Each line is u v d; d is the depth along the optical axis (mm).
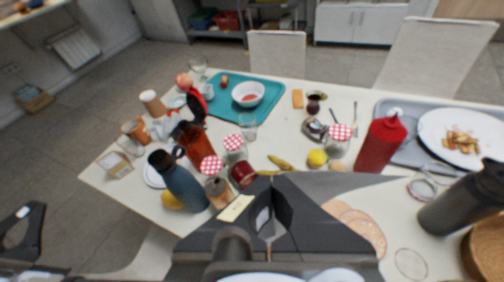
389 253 469
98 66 3228
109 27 3244
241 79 1006
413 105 720
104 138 2063
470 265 407
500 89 1650
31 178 1866
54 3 2350
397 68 1189
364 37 2222
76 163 1897
